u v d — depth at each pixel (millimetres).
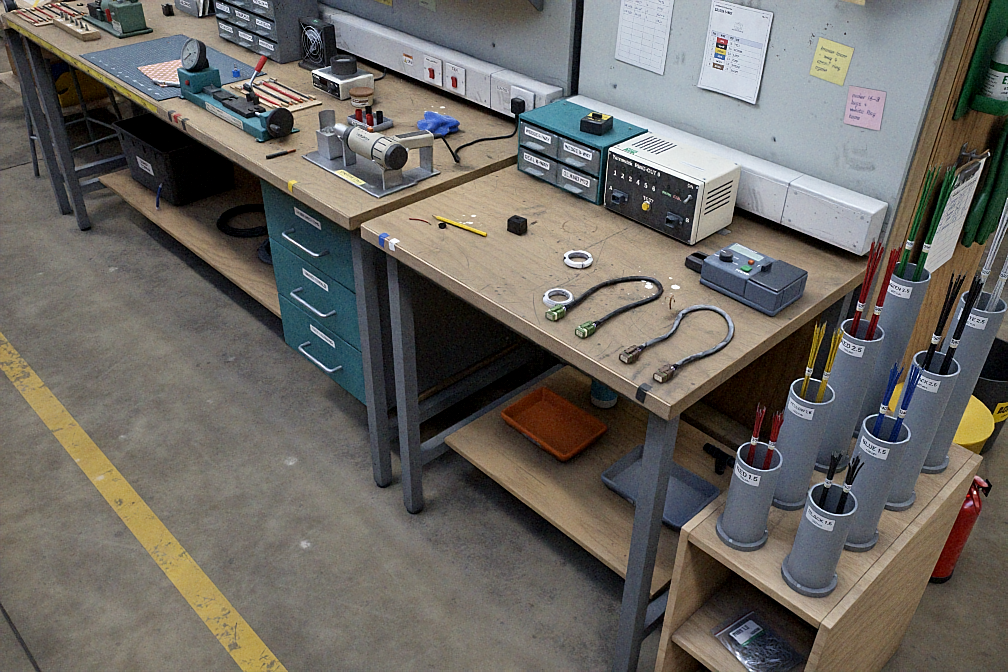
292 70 2788
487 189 2103
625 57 2118
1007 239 3826
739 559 1545
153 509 2463
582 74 2242
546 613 2194
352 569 2299
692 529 1601
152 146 3384
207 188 3547
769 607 1830
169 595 2223
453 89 2523
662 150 1929
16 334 3144
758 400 2640
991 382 2508
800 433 1548
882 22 1651
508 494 2529
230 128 2391
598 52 2176
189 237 3294
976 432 2361
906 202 2004
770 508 1646
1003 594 2261
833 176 1846
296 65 2828
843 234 1808
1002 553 2373
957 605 2231
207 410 2816
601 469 2304
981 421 2399
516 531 2414
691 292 1736
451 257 1836
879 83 1700
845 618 1479
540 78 2355
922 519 1628
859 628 1618
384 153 2019
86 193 4072
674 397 1465
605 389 2463
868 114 1738
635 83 2130
